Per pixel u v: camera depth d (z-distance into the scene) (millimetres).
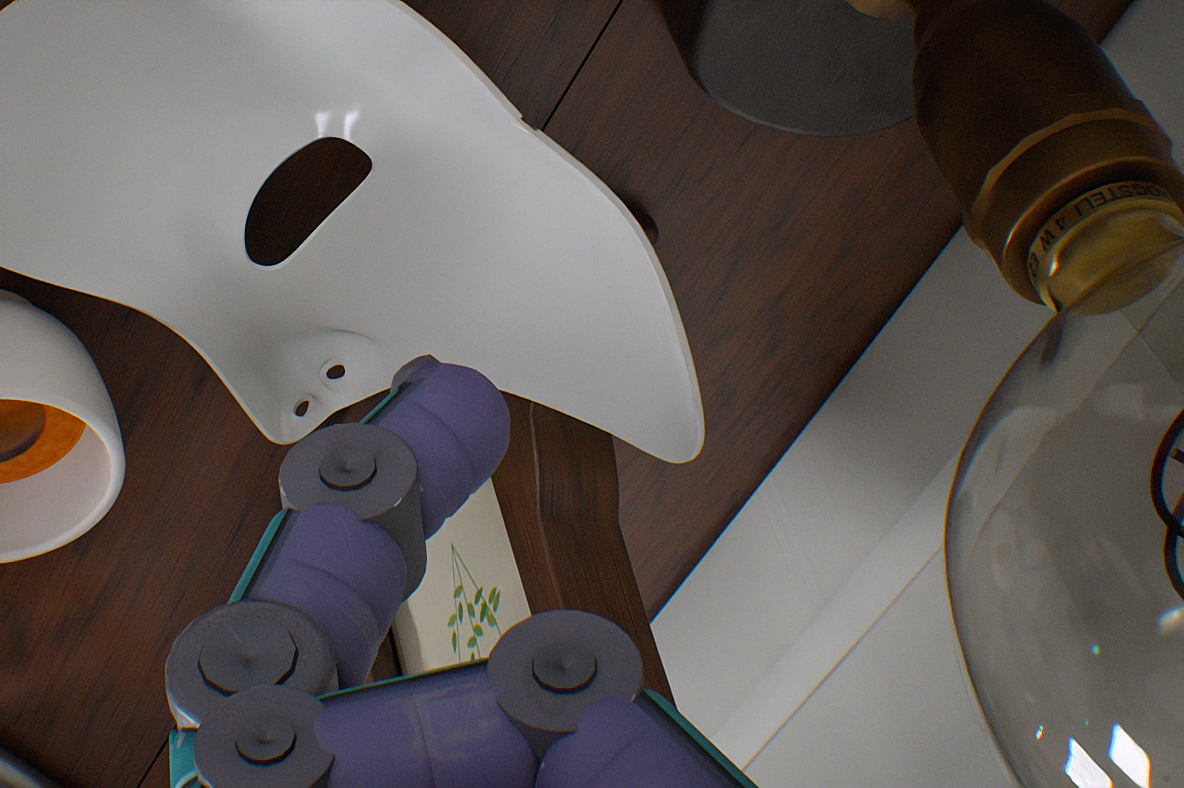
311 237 475
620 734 148
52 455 504
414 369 197
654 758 146
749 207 535
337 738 151
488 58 486
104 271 483
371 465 183
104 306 514
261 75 462
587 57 492
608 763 147
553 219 453
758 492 609
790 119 483
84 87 466
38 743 629
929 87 409
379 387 506
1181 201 383
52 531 498
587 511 483
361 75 442
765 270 552
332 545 176
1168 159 378
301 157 495
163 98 470
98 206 481
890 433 561
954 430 539
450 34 479
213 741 152
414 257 483
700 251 542
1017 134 383
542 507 479
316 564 174
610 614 464
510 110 399
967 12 411
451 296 487
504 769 151
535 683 153
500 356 488
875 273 561
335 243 478
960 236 552
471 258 479
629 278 442
